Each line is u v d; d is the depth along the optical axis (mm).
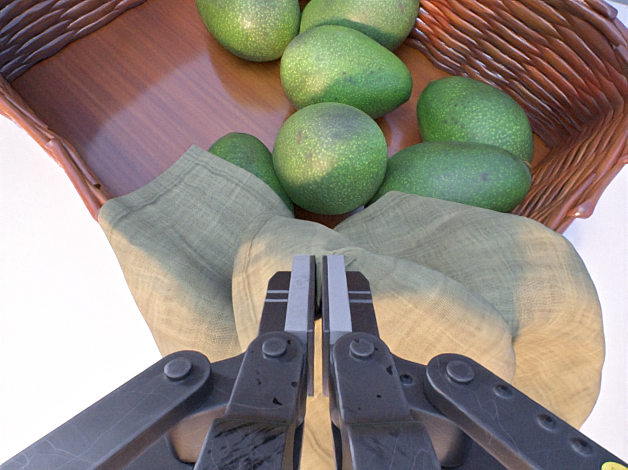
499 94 247
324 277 103
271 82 323
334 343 86
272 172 228
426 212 201
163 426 65
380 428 57
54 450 59
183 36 338
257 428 57
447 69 333
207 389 72
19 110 181
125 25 340
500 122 237
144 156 290
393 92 269
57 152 167
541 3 246
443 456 74
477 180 201
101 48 328
